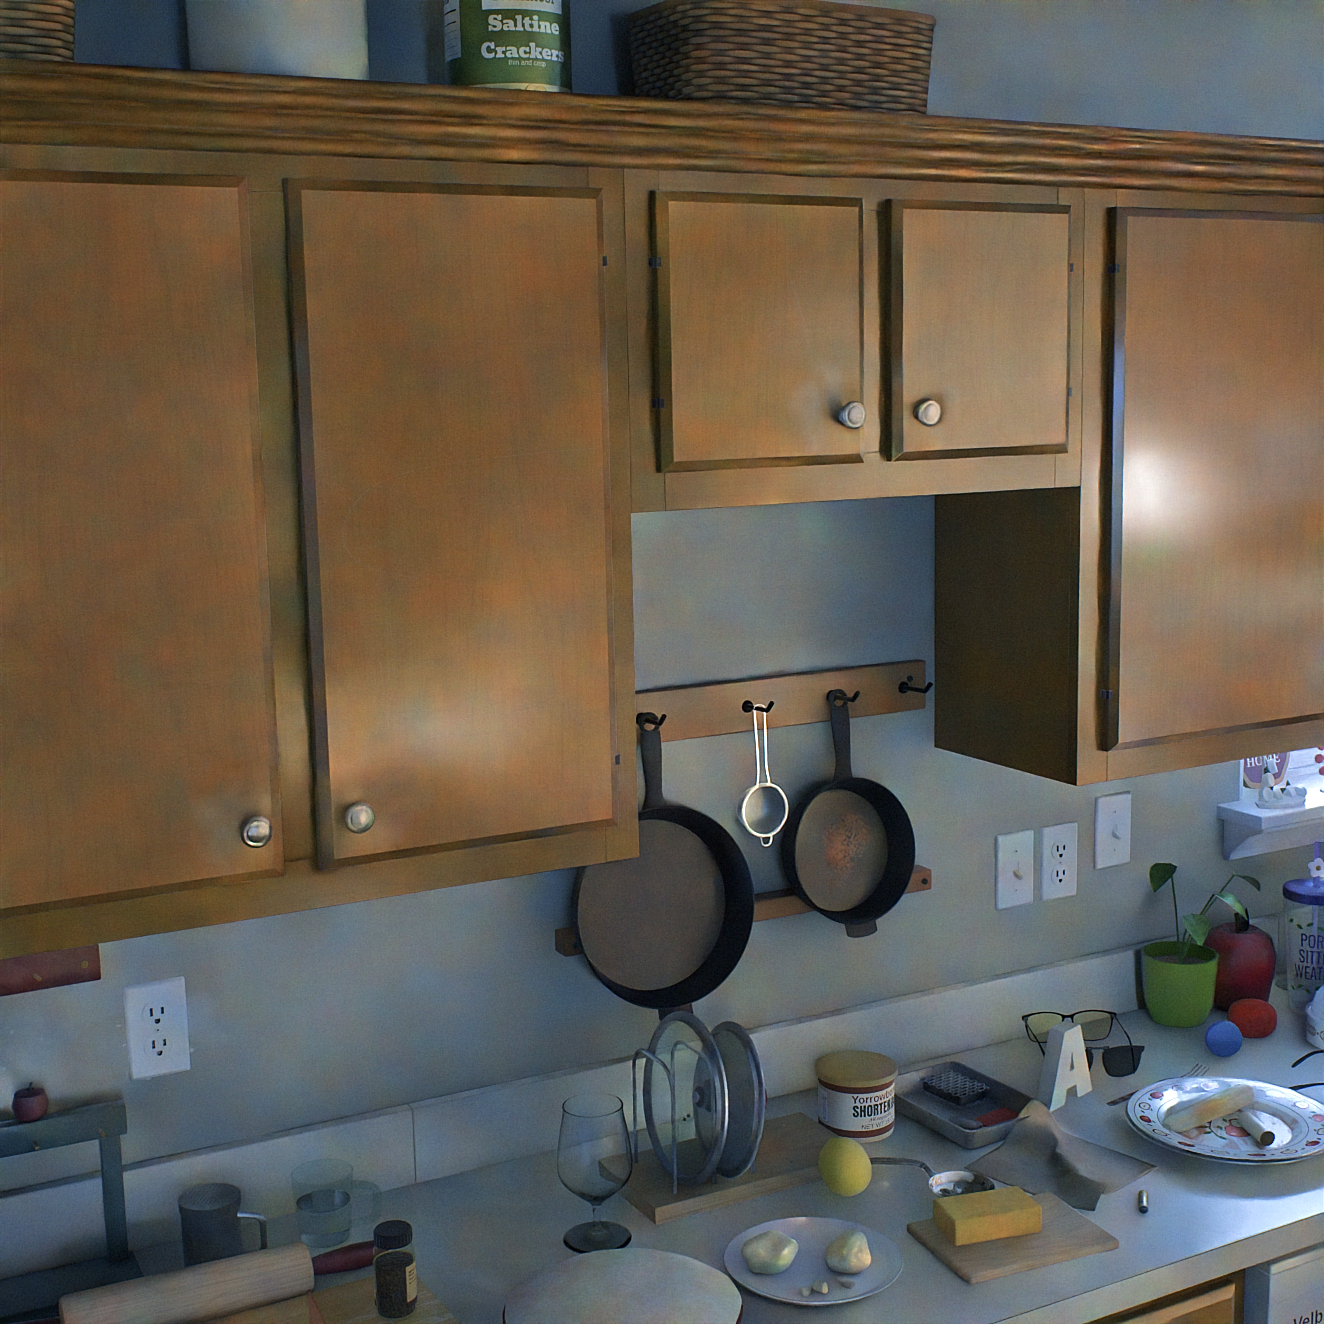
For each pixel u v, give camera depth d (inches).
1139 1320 80.17
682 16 79.68
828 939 100.11
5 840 65.93
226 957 83.72
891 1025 101.88
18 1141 77.53
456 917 89.09
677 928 93.33
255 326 68.77
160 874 68.82
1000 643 95.82
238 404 68.04
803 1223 82.46
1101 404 89.19
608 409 76.32
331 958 86.21
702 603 93.59
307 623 70.85
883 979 102.30
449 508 72.61
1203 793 112.56
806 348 79.71
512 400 73.34
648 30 82.09
